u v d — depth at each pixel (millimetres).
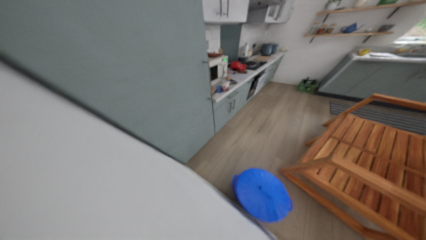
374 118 1623
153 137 543
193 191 310
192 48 450
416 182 733
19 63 189
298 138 1423
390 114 1670
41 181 62
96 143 160
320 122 1631
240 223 349
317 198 889
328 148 970
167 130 600
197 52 481
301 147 1315
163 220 104
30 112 118
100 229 60
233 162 1217
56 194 61
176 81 474
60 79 232
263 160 1215
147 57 338
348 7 1557
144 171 189
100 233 58
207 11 652
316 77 2370
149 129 496
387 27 1437
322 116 1733
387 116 1641
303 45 2108
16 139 76
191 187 343
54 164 78
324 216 834
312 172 820
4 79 148
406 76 1438
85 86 266
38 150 80
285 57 2411
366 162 855
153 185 161
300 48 2164
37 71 206
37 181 61
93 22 227
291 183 1021
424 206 418
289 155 1243
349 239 738
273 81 2951
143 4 270
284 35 2152
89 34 230
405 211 626
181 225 116
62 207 57
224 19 790
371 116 1661
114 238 61
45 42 197
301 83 2337
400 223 591
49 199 57
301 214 850
